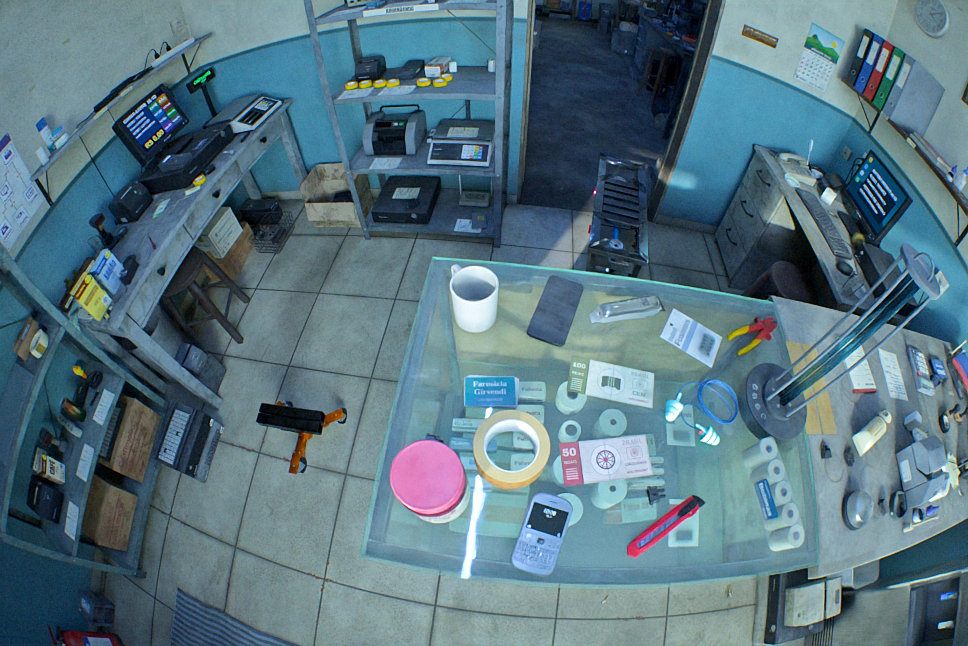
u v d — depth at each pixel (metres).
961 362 0.633
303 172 2.093
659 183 2.150
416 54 1.550
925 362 0.654
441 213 2.145
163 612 1.038
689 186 2.002
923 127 0.733
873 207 1.111
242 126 1.474
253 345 1.796
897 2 0.513
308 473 1.472
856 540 0.465
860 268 1.145
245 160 1.541
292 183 2.312
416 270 2.046
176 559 1.193
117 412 1.195
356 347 1.795
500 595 1.247
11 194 0.544
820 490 0.531
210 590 1.149
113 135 1.054
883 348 0.699
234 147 1.442
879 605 0.668
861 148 1.248
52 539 0.701
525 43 1.463
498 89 1.345
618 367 0.673
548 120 2.985
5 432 0.543
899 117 0.780
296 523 1.357
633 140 2.866
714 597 1.189
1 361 0.616
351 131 1.963
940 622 0.359
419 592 1.246
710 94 1.487
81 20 0.497
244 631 1.073
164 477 1.392
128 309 1.002
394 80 1.459
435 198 2.157
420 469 0.453
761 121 1.516
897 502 0.486
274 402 1.635
